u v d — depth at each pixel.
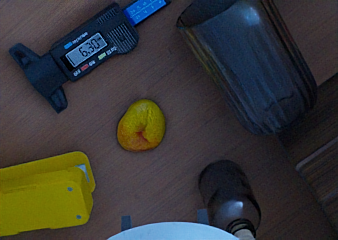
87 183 0.507
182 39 0.491
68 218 0.501
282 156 0.546
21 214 0.502
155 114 0.506
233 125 0.529
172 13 0.481
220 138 0.534
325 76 0.515
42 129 0.517
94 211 0.556
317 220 0.580
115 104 0.512
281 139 0.495
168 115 0.520
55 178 0.492
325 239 0.590
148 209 0.560
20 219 0.504
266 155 0.545
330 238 0.590
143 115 0.505
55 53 0.473
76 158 0.528
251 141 0.537
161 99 0.513
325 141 0.454
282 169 0.552
